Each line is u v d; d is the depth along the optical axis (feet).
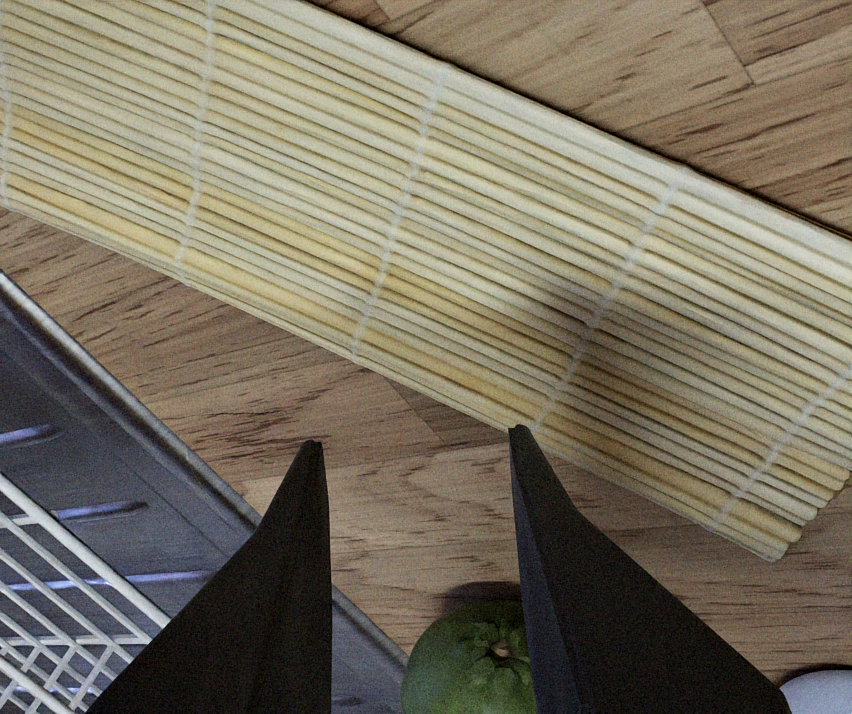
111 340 1.408
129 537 1.808
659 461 1.136
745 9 0.811
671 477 1.135
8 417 1.679
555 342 1.084
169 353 1.381
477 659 1.348
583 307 1.038
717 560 1.265
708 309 0.980
